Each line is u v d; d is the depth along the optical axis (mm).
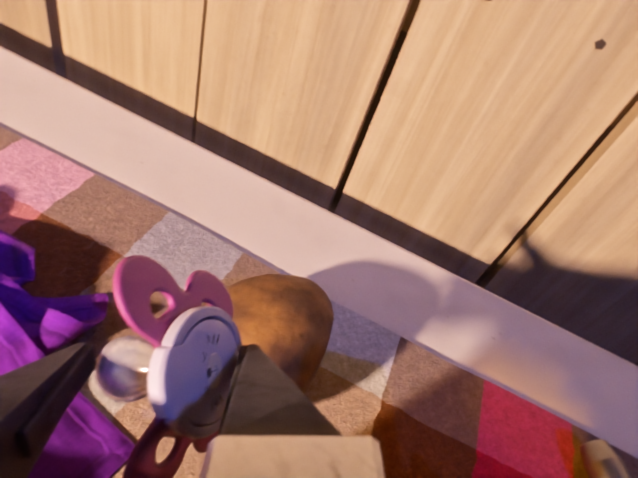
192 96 402
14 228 249
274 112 378
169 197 299
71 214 265
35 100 327
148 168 312
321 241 310
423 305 296
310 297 218
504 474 230
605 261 346
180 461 114
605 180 310
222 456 76
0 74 335
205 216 296
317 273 290
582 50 272
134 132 332
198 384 107
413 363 260
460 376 263
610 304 367
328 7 310
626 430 273
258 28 338
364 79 331
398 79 324
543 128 307
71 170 288
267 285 217
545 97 295
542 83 290
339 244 312
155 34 378
